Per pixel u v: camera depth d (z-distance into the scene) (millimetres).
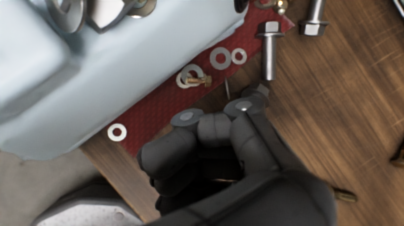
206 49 272
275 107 290
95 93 132
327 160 305
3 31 83
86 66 113
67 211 829
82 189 976
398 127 322
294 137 295
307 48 295
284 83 291
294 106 294
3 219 1027
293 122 294
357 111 310
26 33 84
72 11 83
